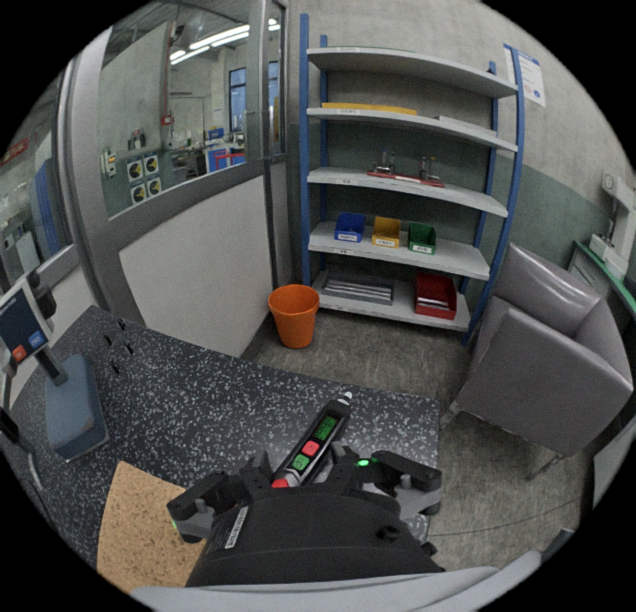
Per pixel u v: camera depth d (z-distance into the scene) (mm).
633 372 486
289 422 224
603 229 845
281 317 1259
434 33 640
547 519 401
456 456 872
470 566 398
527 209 1134
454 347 1409
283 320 1285
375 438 209
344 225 1512
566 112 540
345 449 170
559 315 767
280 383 261
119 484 139
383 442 205
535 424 559
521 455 776
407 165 1279
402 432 212
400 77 942
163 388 244
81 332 304
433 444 197
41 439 133
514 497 609
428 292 1617
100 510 107
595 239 837
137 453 176
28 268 2469
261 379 264
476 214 1303
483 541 486
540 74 463
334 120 1225
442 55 743
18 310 107
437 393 1162
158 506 135
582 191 824
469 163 1135
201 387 251
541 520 420
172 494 148
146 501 135
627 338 645
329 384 260
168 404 229
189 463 180
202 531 73
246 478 113
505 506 591
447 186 1162
